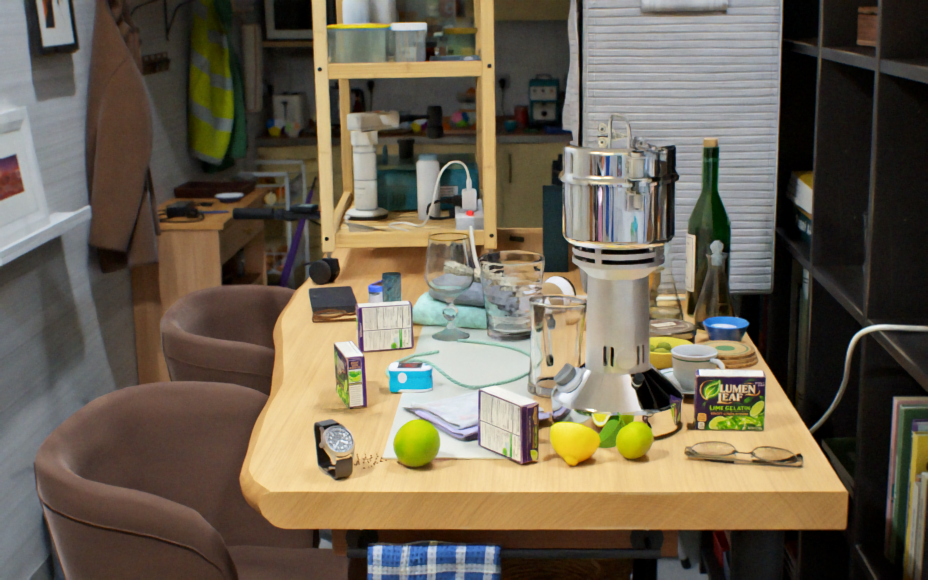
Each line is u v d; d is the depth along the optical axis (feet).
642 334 5.350
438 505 4.817
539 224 21.354
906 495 5.925
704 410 5.396
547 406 5.767
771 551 5.007
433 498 4.812
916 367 5.223
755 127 7.562
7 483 11.055
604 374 5.352
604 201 5.106
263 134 21.743
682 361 5.834
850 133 6.964
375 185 9.073
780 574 5.062
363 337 6.657
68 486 5.390
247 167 20.679
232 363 7.526
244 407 6.690
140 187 13.108
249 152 20.834
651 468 5.000
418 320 7.142
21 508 11.356
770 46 7.458
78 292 12.858
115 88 12.875
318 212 11.409
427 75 7.975
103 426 6.264
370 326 6.653
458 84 22.779
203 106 16.809
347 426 5.552
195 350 7.574
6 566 11.012
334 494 4.831
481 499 4.802
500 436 5.120
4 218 10.582
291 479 4.959
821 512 4.751
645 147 4.997
